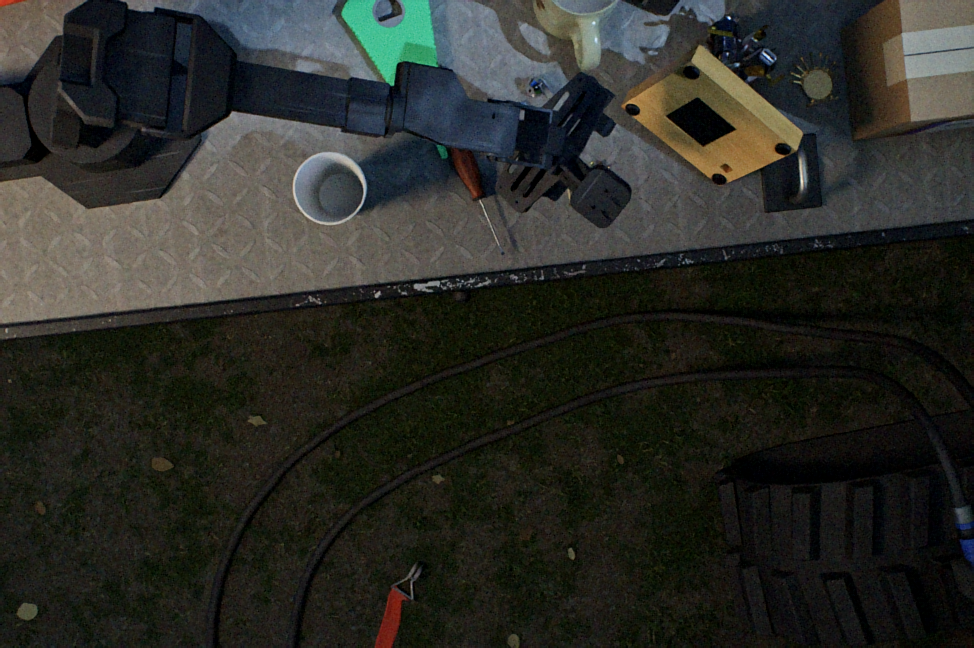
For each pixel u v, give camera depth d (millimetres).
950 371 1742
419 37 1224
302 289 1251
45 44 1224
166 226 1241
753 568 1982
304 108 887
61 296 1241
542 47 1245
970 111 1097
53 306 1241
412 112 907
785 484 1898
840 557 1857
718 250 1254
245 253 1246
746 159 1189
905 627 1828
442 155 1237
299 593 2238
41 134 1149
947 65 1093
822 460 2232
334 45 1236
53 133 1061
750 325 2157
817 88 1253
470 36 1242
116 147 1153
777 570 1930
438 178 1250
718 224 1265
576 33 1200
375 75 1240
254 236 1245
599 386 2255
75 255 1239
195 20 850
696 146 1206
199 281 1246
